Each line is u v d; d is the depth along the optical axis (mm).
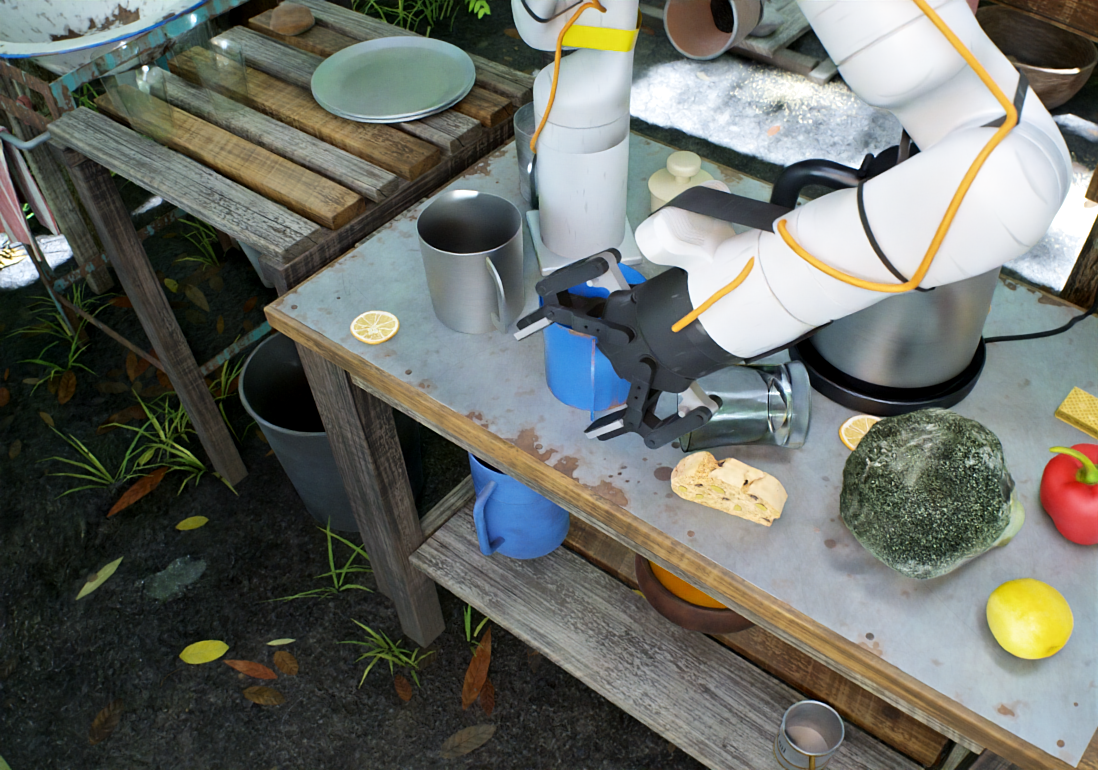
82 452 1817
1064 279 2188
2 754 1516
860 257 510
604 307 653
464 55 1278
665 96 2735
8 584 1738
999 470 733
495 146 1265
